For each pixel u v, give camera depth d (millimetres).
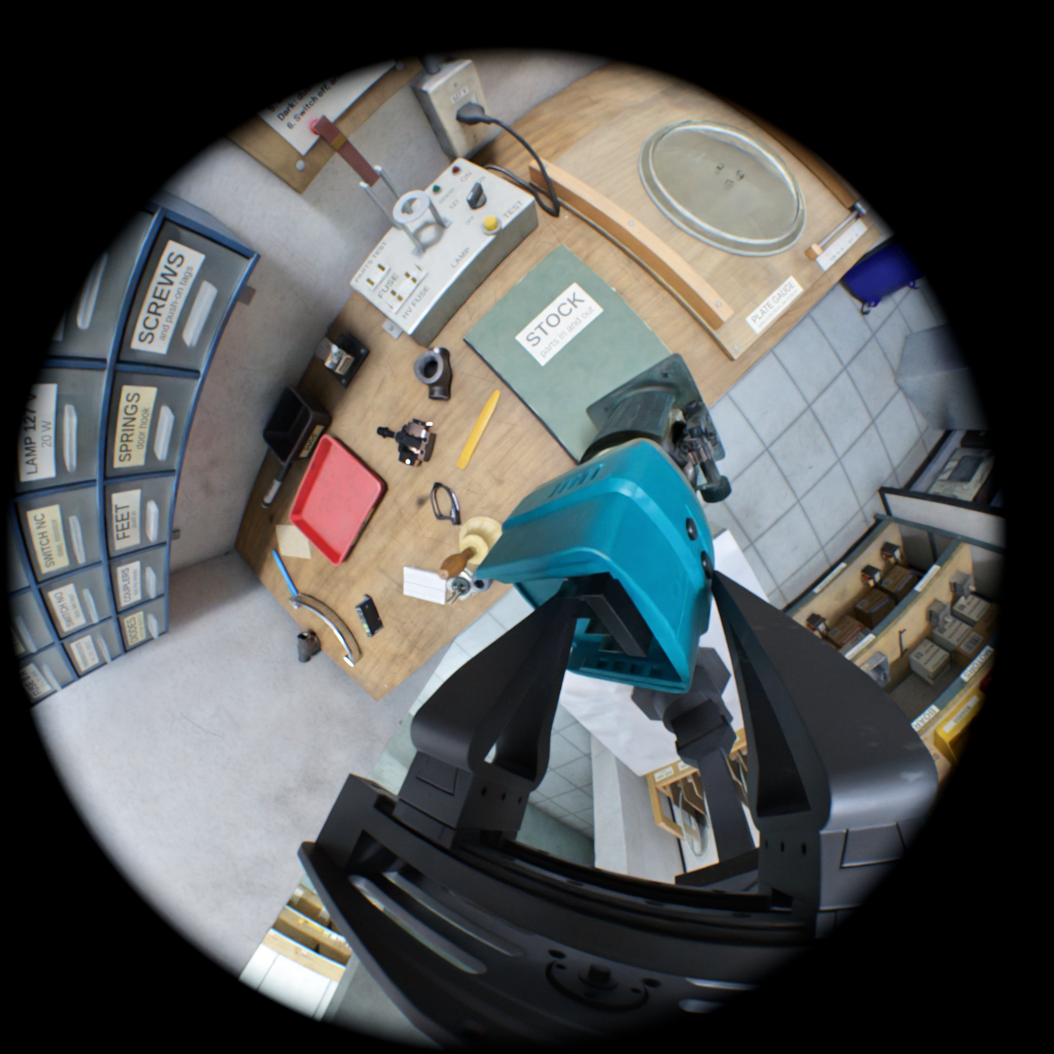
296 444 400
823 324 772
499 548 107
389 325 368
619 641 94
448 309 332
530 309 317
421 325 323
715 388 316
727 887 115
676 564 79
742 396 979
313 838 353
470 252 275
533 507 109
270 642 548
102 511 157
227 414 354
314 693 552
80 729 177
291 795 381
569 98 193
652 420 138
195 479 377
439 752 58
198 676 388
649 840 920
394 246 285
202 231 93
